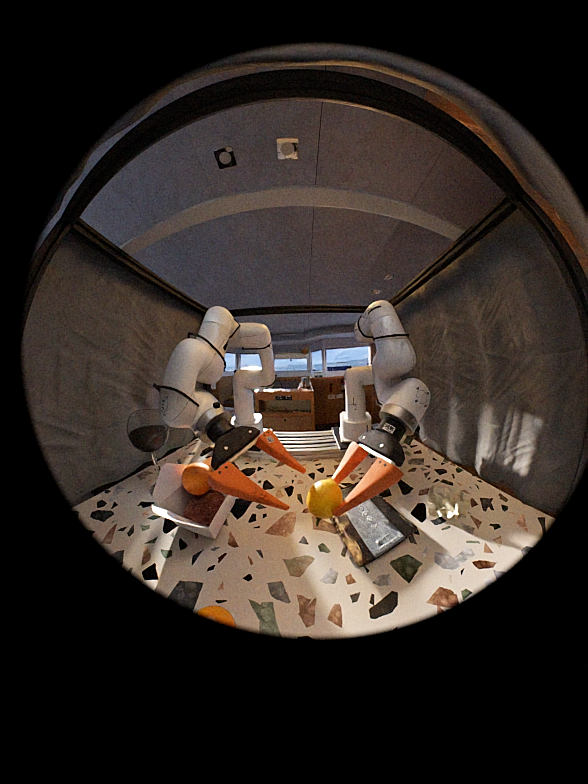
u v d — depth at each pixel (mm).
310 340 3244
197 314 527
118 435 119
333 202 181
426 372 406
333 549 90
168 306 351
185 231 493
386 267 974
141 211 249
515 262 101
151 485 115
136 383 220
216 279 1017
